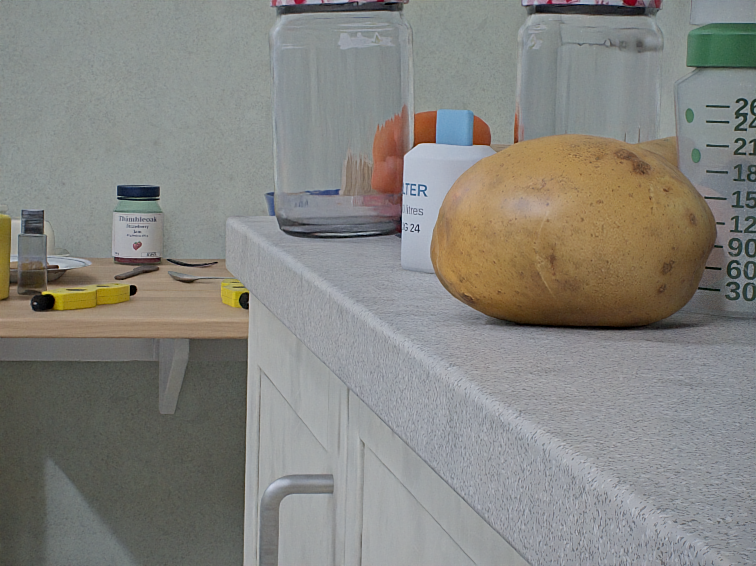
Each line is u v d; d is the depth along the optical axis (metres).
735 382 0.587
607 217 0.686
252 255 1.127
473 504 0.559
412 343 0.662
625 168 0.698
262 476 1.232
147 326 1.956
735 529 0.385
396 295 0.809
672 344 0.674
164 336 1.961
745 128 0.750
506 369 0.601
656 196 0.696
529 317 0.706
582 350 0.651
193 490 2.709
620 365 0.617
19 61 2.594
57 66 2.605
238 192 2.672
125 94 2.626
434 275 0.903
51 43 2.599
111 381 2.668
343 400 0.897
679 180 0.712
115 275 2.380
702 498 0.414
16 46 2.591
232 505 2.722
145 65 2.627
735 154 0.754
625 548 0.415
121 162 2.636
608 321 0.704
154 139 2.641
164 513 2.705
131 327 1.953
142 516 2.699
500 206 0.690
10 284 2.240
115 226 2.520
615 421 0.510
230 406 2.705
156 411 2.686
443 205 0.710
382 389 0.705
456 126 0.919
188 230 2.665
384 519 0.806
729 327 0.729
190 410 2.695
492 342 0.665
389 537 0.794
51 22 2.596
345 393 0.891
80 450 2.671
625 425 0.504
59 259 2.380
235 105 2.657
